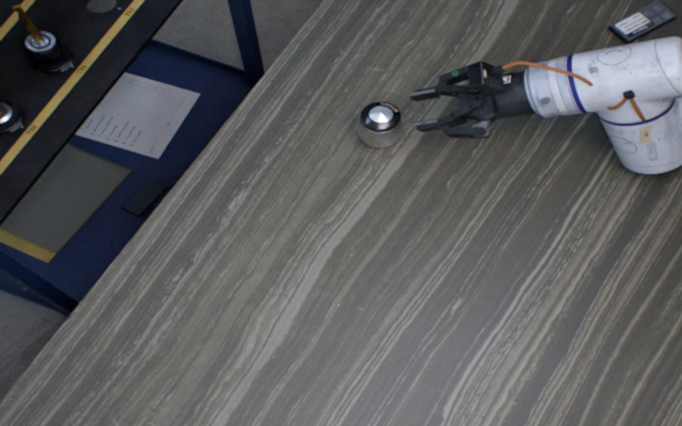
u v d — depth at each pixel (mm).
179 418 1426
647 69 1318
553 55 1631
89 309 1483
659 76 1316
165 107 2300
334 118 1592
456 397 1435
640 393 1436
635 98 1349
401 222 1530
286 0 2569
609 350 1459
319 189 1549
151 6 1628
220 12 2557
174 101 2305
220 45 2523
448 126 1456
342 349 1461
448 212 1535
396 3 1666
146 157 2257
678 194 1544
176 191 1549
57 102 1566
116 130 2280
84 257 2174
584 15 1657
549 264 1505
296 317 1478
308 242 1519
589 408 1429
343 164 1564
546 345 1462
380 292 1491
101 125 2284
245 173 1559
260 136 1582
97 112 2296
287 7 2562
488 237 1521
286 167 1563
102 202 2213
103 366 1453
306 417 1426
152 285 1496
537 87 1376
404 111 1596
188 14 2555
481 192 1547
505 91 1404
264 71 2497
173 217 1534
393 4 1666
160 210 1538
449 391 1438
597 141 1576
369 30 1648
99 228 2198
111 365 1454
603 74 1340
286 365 1453
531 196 1544
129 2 1631
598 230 1524
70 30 1613
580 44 1638
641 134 1409
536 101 1385
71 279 2157
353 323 1474
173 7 1627
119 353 1460
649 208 1536
